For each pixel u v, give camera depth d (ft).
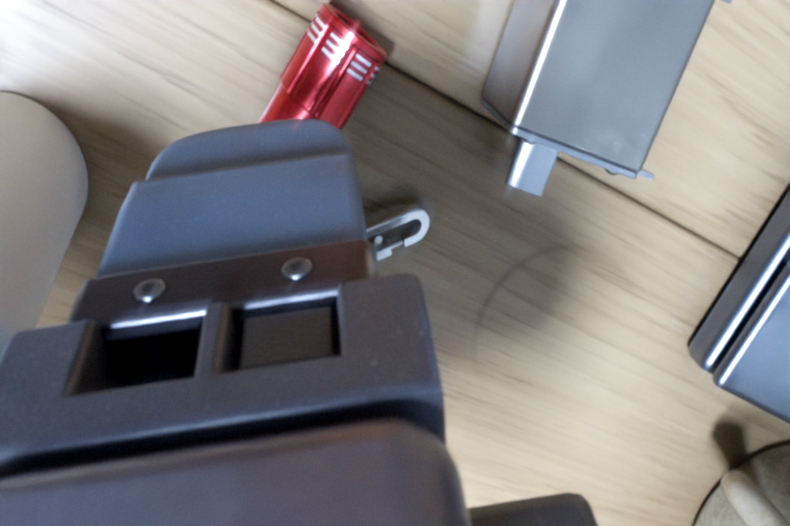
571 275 0.874
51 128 0.666
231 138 0.472
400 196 0.794
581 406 0.952
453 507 0.237
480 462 0.953
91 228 0.741
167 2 0.677
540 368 0.916
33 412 0.275
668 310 0.922
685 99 0.818
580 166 0.825
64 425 0.268
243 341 0.311
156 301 0.330
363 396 0.268
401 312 0.299
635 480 1.020
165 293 0.333
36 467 0.267
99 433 0.265
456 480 0.250
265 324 0.317
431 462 0.245
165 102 0.710
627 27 0.671
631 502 1.034
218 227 0.379
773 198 0.890
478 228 0.827
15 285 0.486
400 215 0.776
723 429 1.017
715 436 1.019
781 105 0.844
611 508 1.031
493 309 0.871
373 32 0.724
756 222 0.898
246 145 0.462
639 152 0.721
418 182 0.792
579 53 0.672
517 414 0.936
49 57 0.675
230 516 0.230
